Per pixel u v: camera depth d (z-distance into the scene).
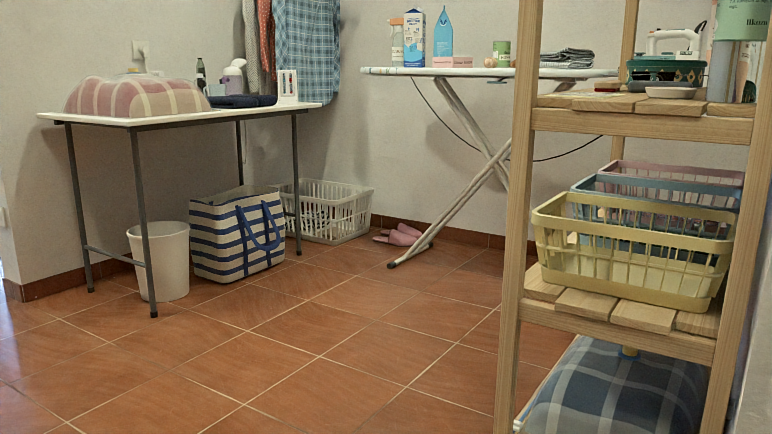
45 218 2.288
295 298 2.319
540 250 1.193
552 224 1.122
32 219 2.245
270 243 2.630
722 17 0.910
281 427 1.495
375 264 2.711
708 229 1.490
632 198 1.292
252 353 1.878
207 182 2.957
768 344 0.846
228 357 1.852
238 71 2.749
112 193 2.520
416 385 1.694
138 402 1.600
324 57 3.048
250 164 3.191
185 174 2.834
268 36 2.940
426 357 1.856
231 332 2.024
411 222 3.186
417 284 2.468
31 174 2.217
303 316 2.155
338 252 2.881
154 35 2.575
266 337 1.989
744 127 0.865
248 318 2.136
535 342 1.955
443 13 2.469
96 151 2.428
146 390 1.660
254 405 1.592
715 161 2.309
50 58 2.210
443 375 1.749
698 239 0.982
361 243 3.025
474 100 2.831
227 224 2.404
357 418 1.535
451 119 2.923
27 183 2.209
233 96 2.481
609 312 1.053
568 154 2.635
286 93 2.582
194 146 2.854
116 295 2.339
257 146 3.215
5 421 1.503
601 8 2.417
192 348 1.908
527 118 1.046
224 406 1.586
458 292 2.382
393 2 2.955
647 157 2.450
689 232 1.252
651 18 2.321
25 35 2.121
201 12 2.767
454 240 3.060
